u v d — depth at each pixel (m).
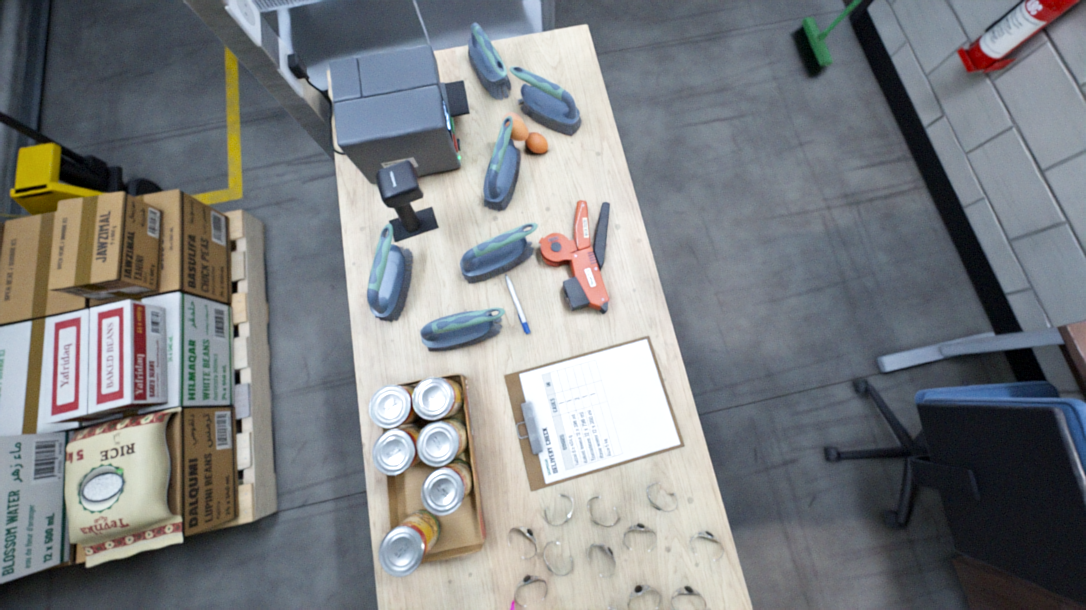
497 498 0.820
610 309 0.912
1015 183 1.635
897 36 1.979
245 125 2.045
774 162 2.005
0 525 1.109
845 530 1.622
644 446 0.841
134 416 1.283
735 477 1.666
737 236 1.913
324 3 1.933
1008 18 1.456
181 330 1.418
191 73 2.116
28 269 1.457
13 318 1.415
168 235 1.488
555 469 0.830
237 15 0.740
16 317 1.416
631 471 0.833
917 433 1.709
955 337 1.804
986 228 1.768
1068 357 1.439
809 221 1.932
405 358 0.885
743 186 1.974
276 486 1.653
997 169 1.685
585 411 0.857
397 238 0.946
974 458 1.088
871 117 2.066
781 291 1.851
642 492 0.824
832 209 1.947
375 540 0.802
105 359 1.259
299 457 1.680
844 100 2.089
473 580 0.786
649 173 1.989
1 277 1.449
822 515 1.634
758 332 1.807
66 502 1.195
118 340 1.273
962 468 1.122
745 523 1.626
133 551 1.246
